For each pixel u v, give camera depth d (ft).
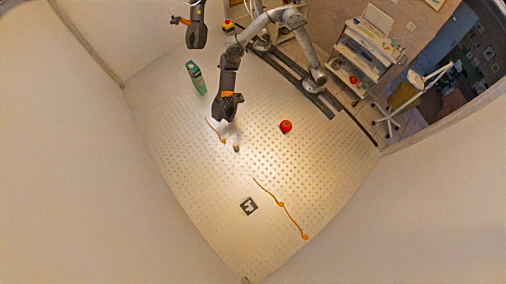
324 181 2.250
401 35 2.970
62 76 0.833
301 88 2.564
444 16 1.284
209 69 2.831
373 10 2.927
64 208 0.473
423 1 1.540
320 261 1.398
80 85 1.155
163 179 2.203
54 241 0.316
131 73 2.799
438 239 0.484
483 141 0.415
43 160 0.445
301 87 2.570
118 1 1.416
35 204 0.301
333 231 1.751
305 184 2.240
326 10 4.507
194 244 1.631
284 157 2.351
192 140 2.423
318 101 2.518
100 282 0.410
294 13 1.196
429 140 1.261
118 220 0.848
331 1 4.033
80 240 0.466
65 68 0.906
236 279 1.768
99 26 1.520
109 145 1.300
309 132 2.487
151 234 1.092
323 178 2.262
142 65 2.855
